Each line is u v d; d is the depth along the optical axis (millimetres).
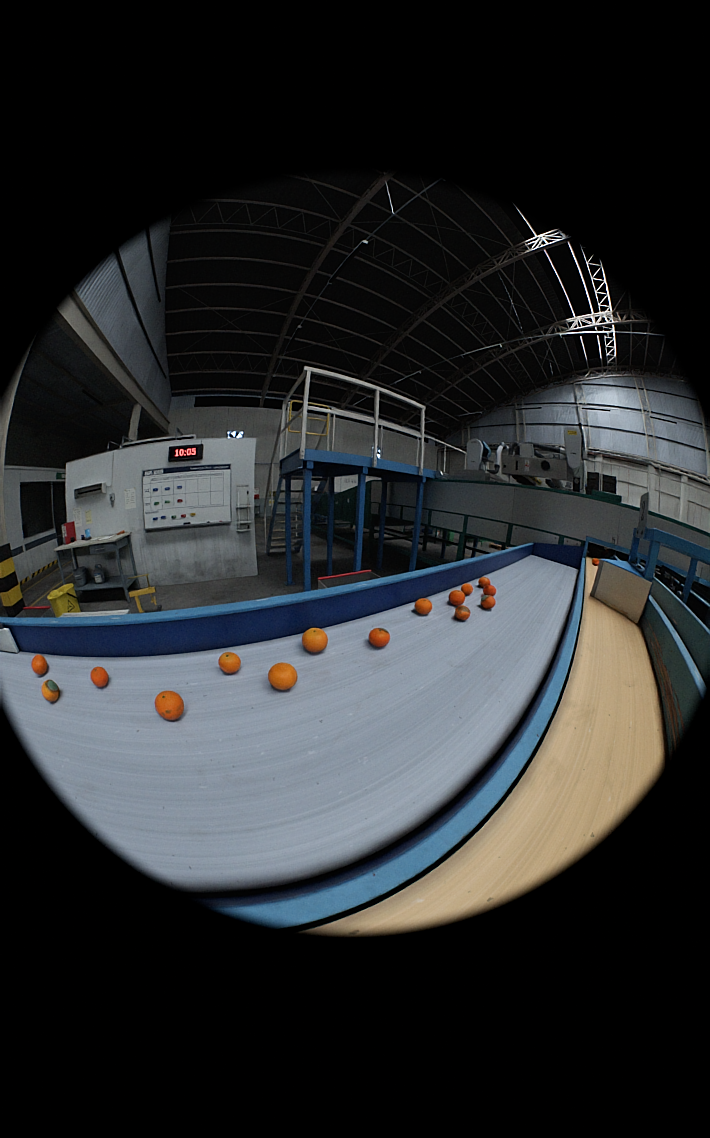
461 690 383
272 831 107
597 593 476
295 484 12337
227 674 396
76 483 1383
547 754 112
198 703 298
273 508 3641
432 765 224
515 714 284
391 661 493
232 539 3124
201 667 395
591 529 1169
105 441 5610
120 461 1832
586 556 1246
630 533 785
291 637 566
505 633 572
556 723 150
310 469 2116
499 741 236
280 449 2732
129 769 93
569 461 1304
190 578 2883
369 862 67
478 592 889
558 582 982
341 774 219
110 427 5035
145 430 6972
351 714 341
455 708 338
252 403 9745
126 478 1969
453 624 649
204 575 3000
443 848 52
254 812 130
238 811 124
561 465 1396
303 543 2311
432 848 55
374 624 655
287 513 2935
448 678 424
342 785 200
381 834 116
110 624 297
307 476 2120
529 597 813
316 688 401
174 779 129
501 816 65
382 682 425
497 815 68
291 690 387
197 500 2679
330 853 85
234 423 9584
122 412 4480
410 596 794
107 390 2631
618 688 131
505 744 247
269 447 10977
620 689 125
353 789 193
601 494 1022
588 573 784
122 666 294
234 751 226
